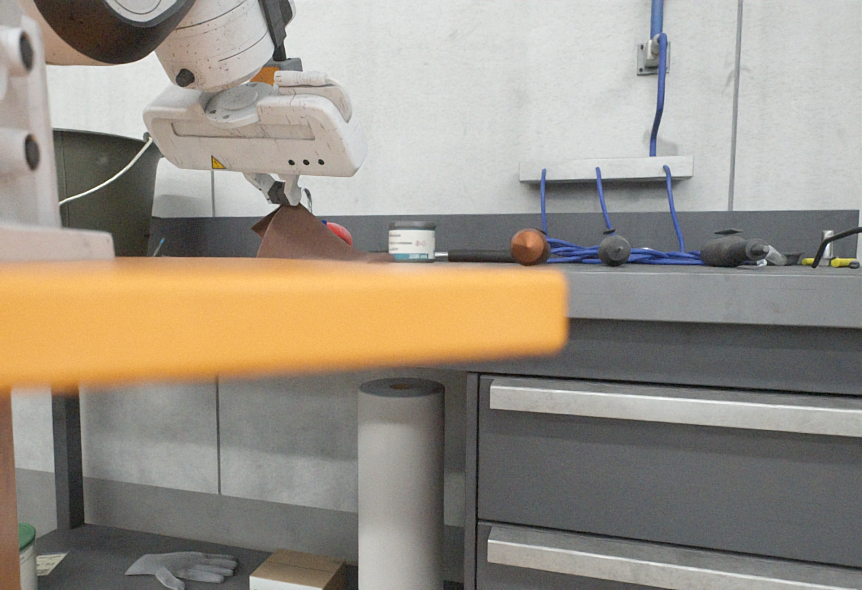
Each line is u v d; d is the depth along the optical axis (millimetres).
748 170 1068
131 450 1487
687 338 489
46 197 204
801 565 480
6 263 115
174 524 1469
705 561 486
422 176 1231
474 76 1187
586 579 527
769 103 1051
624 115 1117
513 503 539
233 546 1365
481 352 79
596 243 1110
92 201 1071
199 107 476
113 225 1104
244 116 464
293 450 1363
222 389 1401
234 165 520
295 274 68
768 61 1047
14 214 185
